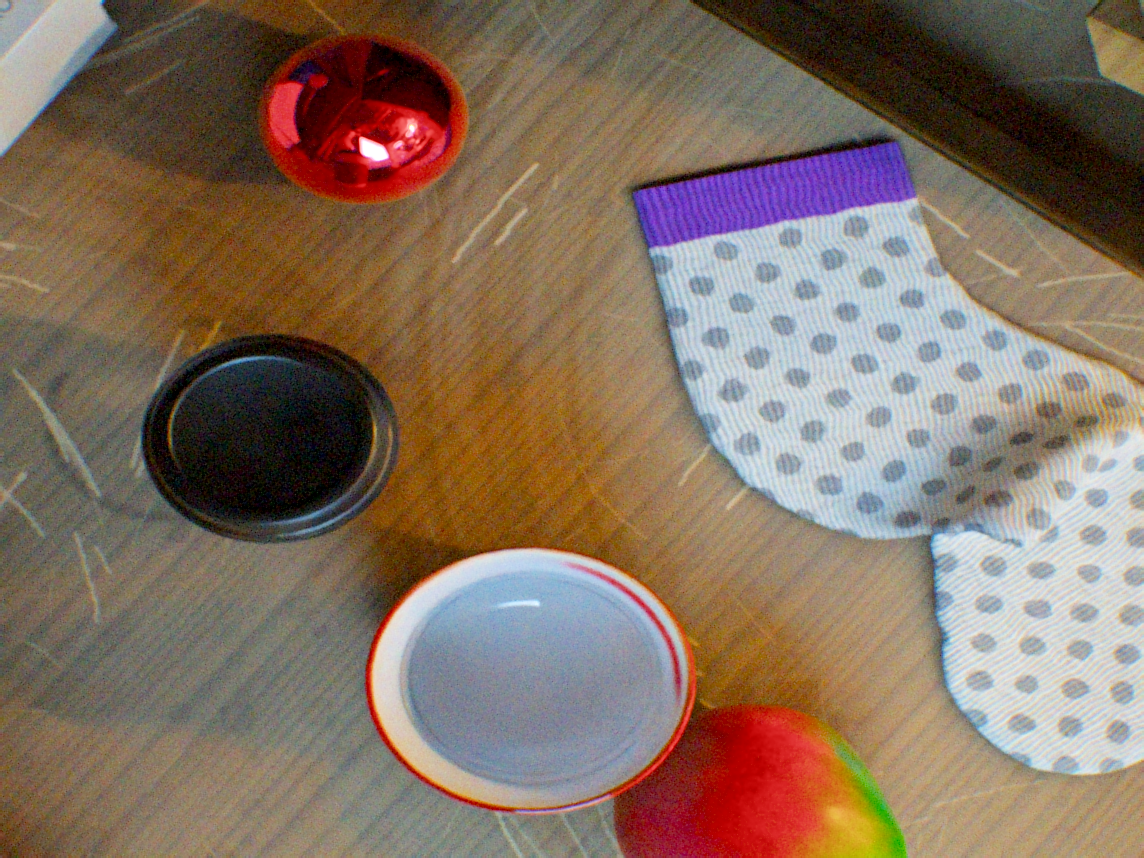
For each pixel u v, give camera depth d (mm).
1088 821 793
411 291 807
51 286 806
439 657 787
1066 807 793
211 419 696
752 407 800
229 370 697
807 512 797
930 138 895
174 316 805
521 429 803
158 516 799
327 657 796
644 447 803
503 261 808
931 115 895
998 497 774
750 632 798
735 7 898
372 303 806
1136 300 808
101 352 804
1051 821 793
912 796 793
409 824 791
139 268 806
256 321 805
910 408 800
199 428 695
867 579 799
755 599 799
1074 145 894
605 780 729
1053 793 794
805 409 800
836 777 737
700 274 804
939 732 795
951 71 896
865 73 896
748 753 738
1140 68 696
